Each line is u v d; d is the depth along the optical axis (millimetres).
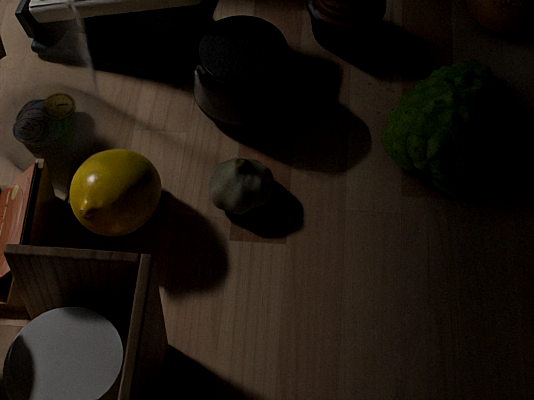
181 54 846
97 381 605
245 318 729
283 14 885
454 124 762
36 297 653
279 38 788
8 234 720
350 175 796
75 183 719
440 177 774
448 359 714
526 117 828
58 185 788
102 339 620
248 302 736
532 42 872
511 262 756
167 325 725
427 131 764
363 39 849
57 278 628
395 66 855
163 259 754
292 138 814
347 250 760
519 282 747
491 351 717
